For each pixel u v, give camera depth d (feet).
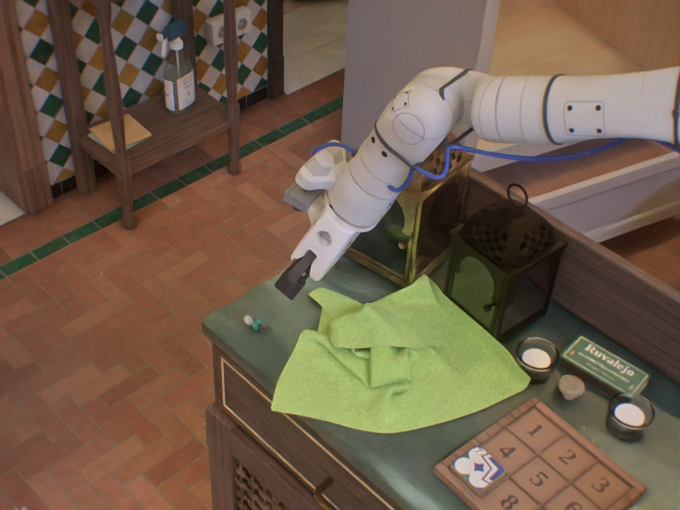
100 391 7.710
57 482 7.081
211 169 9.870
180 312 8.381
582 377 4.481
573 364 4.480
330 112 10.705
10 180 9.151
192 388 7.770
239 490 5.385
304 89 11.026
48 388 7.712
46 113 8.839
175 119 9.343
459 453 4.116
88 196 9.482
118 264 8.797
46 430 7.413
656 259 9.130
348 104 9.694
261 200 9.541
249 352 4.545
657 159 8.344
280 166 9.952
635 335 4.559
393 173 3.651
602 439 4.254
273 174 9.850
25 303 8.385
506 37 9.733
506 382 4.463
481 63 7.492
